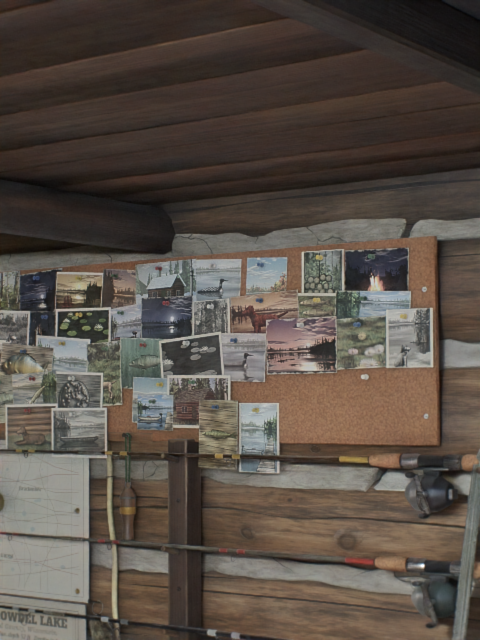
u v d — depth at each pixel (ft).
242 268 8.117
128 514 8.481
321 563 7.955
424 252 7.393
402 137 6.435
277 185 7.899
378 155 6.933
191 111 5.837
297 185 7.903
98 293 8.787
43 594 9.059
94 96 5.523
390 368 7.489
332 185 7.884
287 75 5.189
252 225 8.254
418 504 7.132
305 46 4.755
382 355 7.508
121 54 4.848
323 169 7.353
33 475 9.159
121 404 8.618
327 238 7.972
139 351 8.551
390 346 7.478
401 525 7.520
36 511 9.129
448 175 7.437
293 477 8.035
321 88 5.412
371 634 7.601
